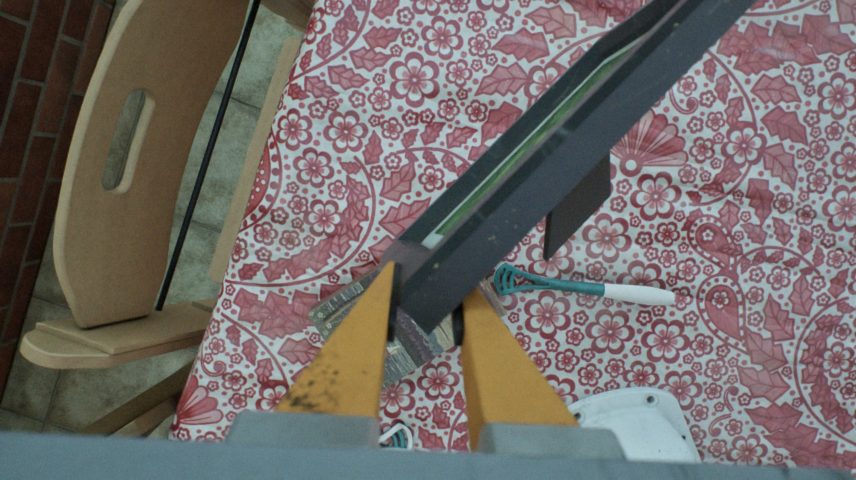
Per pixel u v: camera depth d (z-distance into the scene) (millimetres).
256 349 483
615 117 120
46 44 995
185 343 554
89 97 422
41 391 1254
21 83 973
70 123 1137
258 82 1169
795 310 494
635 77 120
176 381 632
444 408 497
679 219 478
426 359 466
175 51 470
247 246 465
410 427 498
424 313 115
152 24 435
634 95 121
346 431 73
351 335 102
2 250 1081
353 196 466
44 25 975
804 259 487
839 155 474
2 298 1130
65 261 443
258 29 1153
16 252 1121
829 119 469
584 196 206
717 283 487
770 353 499
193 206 562
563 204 192
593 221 476
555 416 84
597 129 119
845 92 466
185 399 488
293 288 476
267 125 723
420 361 466
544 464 57
